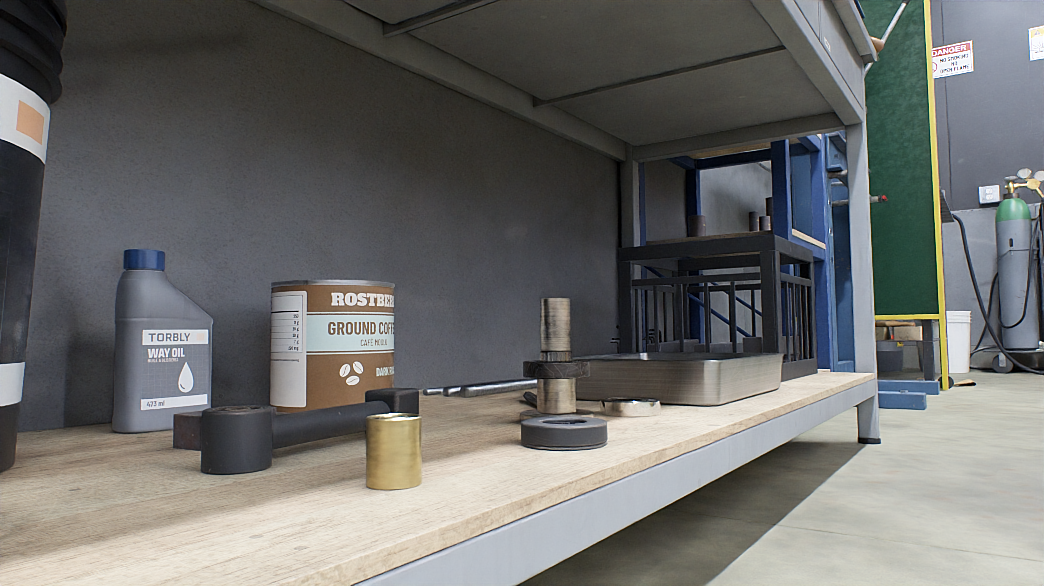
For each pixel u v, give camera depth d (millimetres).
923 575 736
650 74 1400
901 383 2823
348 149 1157
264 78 1029
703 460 669
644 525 940
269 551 318
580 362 740
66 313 796
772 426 872
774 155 1800
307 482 468
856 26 1462
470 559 375
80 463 550
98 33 839
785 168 1783
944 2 4669
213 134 957
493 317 1467
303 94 1086
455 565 365
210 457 499
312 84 1101
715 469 695
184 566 299
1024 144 4390
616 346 1930
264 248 1016
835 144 2531
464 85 1369
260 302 1006
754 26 1185
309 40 1100
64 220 799
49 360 780
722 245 1394
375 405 656
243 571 292
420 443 457
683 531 909
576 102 1564
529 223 1597
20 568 299
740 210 2931
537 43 1244
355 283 850
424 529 351
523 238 1574
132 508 402
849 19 1429
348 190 1153
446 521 366
